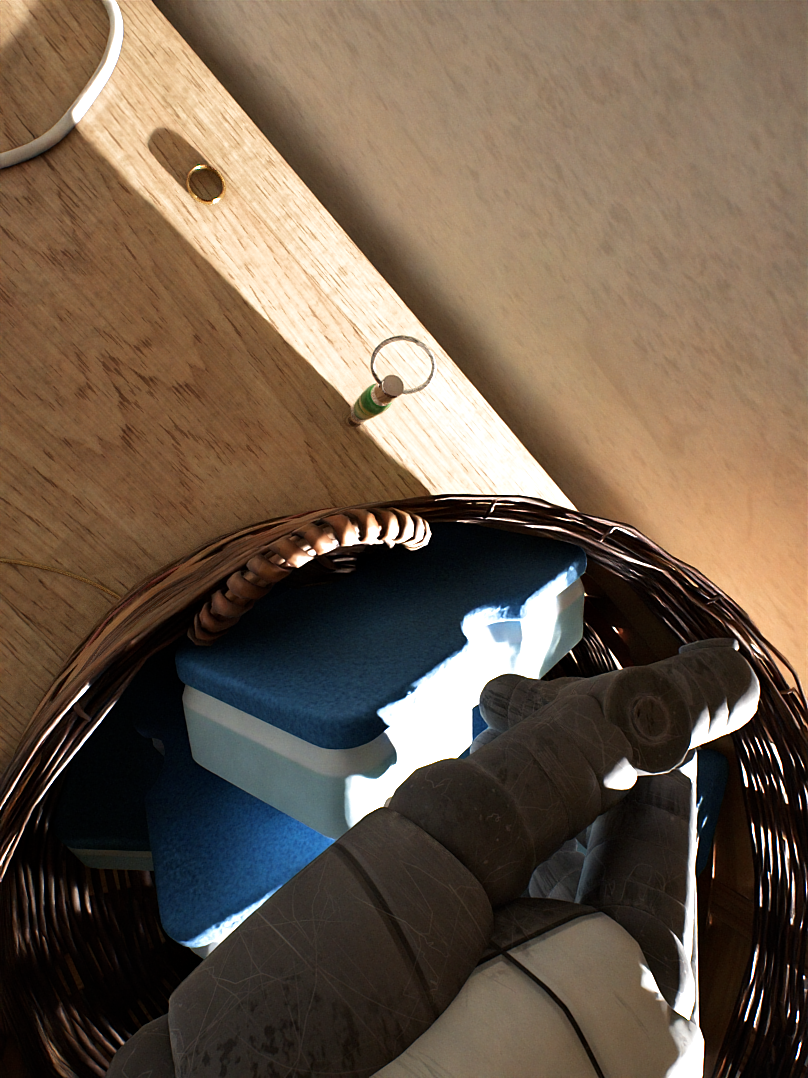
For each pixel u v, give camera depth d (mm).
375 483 412
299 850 210
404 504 227
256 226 398
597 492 471
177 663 205
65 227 367
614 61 251
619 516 473
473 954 88
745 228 261
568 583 255
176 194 386
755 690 125
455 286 419
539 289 367
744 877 334
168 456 377
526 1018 82
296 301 403
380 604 230
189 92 391
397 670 191
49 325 363
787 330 279
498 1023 82
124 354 373
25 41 366
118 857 297
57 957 341
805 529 353
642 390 366
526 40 270
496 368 451
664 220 283
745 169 245
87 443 365
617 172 283
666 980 92
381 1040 78
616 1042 84
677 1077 86
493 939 92
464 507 238
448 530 293
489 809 98
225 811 227
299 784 184
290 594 241
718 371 320
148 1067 79
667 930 98
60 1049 334
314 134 412
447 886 90
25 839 341
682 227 280
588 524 250
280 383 398
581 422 426
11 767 208
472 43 289
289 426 398
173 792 238
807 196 237
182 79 390
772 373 299
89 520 364
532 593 234
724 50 223
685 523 424
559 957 90
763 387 308
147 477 374
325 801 179
